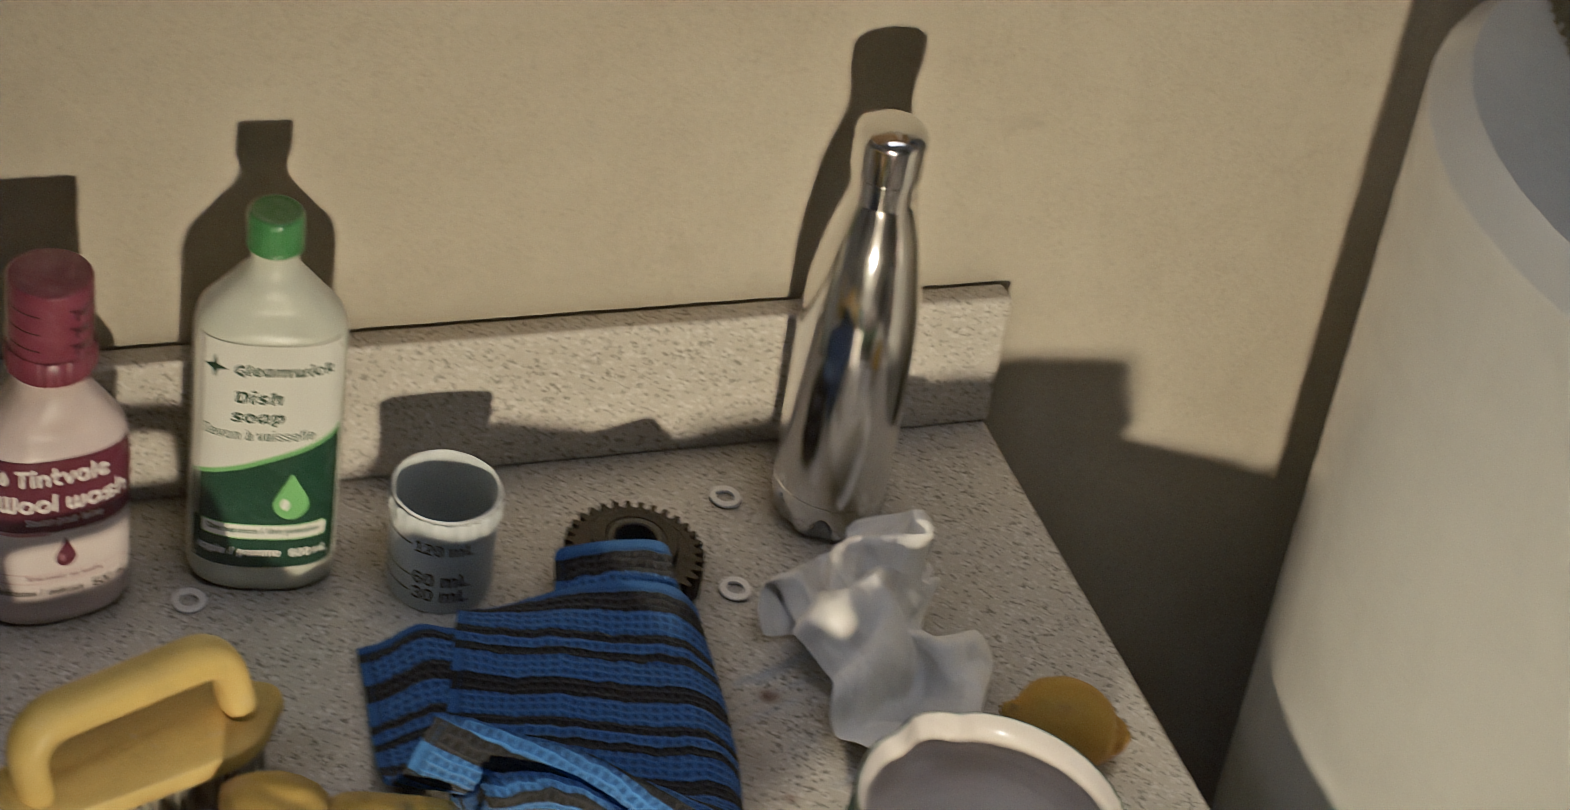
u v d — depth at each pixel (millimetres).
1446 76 1578
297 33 1525
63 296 1441
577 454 1730
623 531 1647
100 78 1499
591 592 1596
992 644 1660
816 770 1552
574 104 1611
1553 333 1424
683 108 1639
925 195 1736
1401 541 1560
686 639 1579
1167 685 2071
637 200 1664
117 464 1510
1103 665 1661
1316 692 1661
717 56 1626
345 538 1640
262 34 1518
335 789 1482
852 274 1607
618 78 1612
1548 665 1478
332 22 1528
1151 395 1900
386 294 1640
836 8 1636
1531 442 1451
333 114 1560
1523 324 1443
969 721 1497
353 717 1526
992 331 1791
